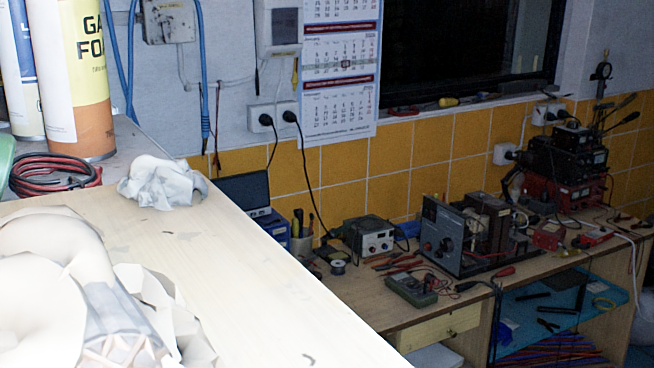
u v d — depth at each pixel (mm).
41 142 747
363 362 311
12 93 730
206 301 361
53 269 266
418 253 2170
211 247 424
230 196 1917
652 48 2848
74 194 507
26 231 297
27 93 730
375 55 2159
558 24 2778
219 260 407
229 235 442
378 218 2257
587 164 2507
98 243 287
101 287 271
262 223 1926
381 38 2165
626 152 3000
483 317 2076
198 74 1861
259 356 315
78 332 236
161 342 257
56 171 656
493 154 2650
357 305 1896
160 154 713
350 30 2075
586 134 2456
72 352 228
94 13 645
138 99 1791
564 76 2717
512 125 2657
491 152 2645
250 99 1978
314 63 2042
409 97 2475
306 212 2232
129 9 1698
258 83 1933
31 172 630
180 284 378
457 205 2454
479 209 2123
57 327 235
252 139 2029
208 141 1949
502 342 2261
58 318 242
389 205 2433
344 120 2180
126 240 432
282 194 2152
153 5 1660
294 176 2154
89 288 269
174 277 386
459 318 1986
